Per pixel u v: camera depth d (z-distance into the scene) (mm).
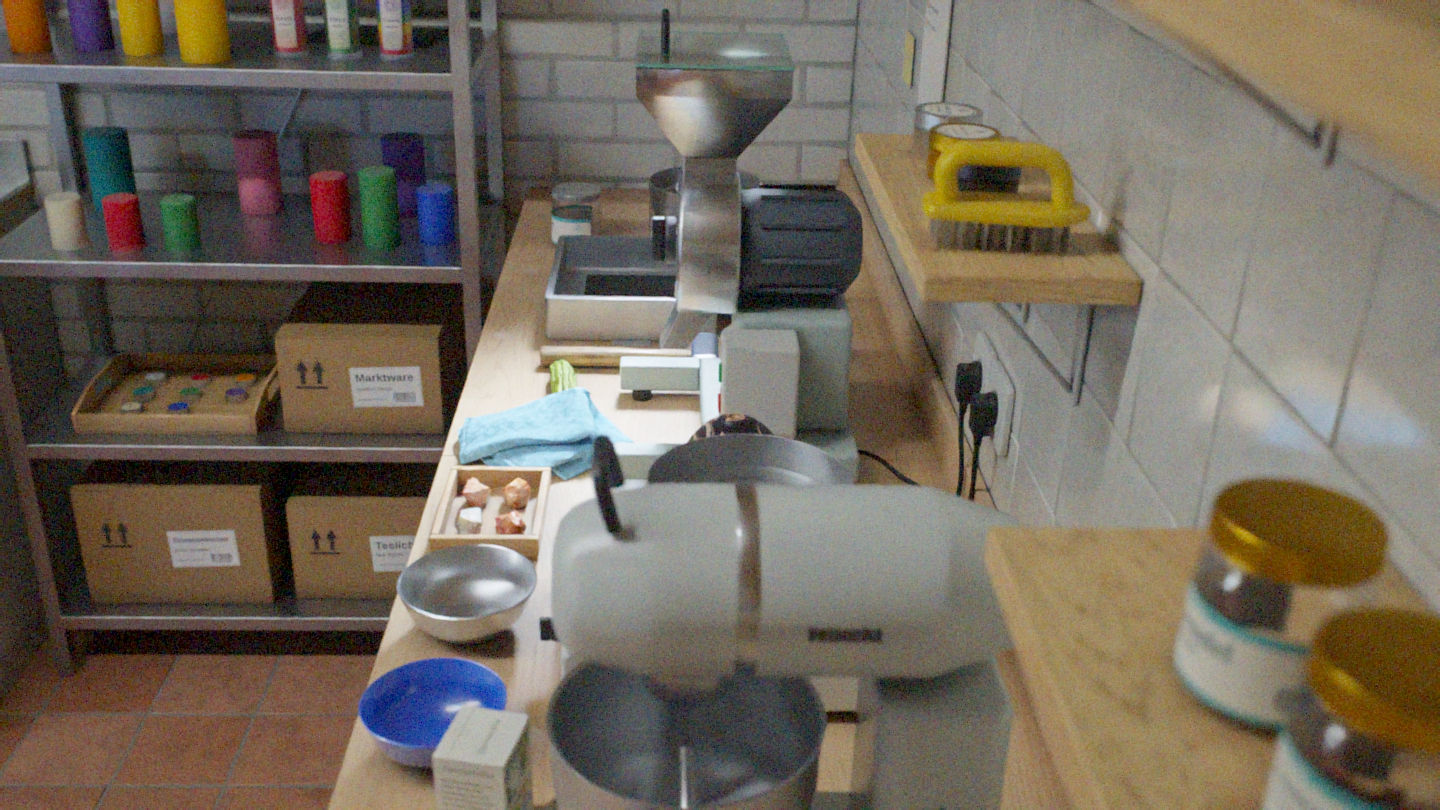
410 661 1371
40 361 2867
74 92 2742
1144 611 655
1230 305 914
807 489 943
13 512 2755
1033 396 1399
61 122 2728
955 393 1607
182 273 2444
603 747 1096
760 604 893
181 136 2784
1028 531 720
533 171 2841
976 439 1530
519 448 1742
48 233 2558
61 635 2754
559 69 2753
